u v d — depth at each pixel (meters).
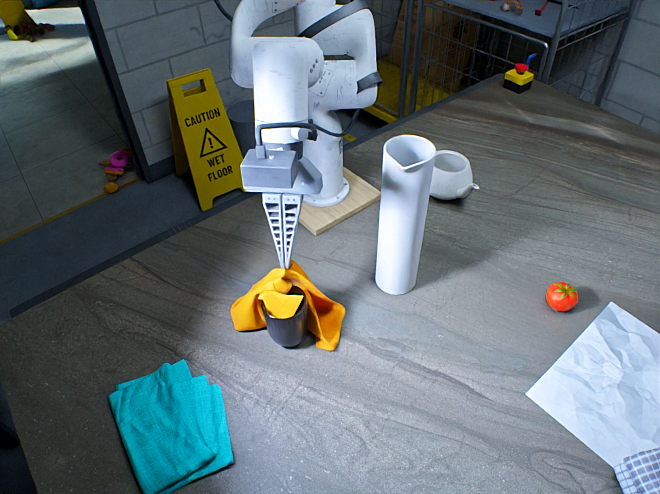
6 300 1.858
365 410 0.734
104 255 2.036
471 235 1.013
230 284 0.930
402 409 0.734
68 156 2.626
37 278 1.945
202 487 0.652
